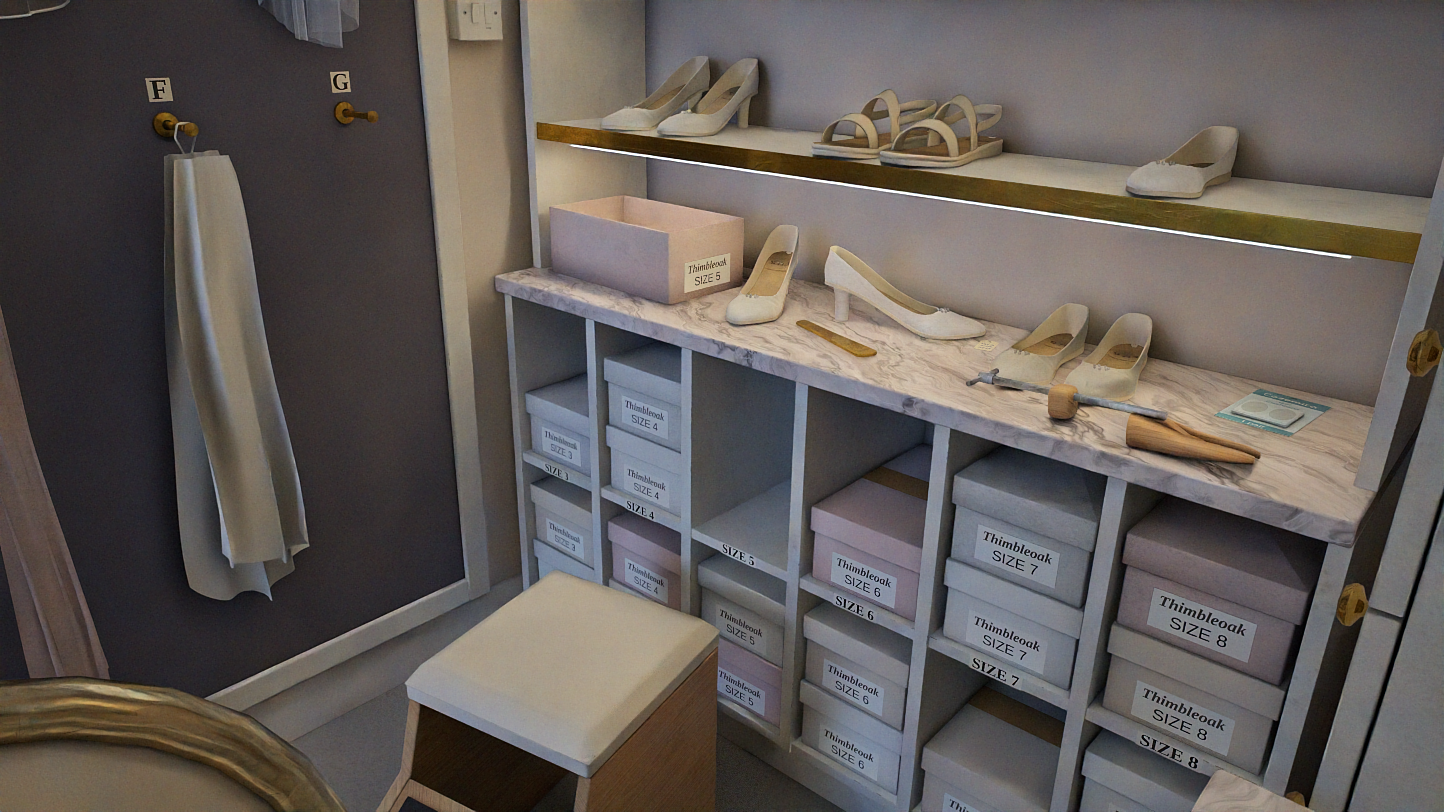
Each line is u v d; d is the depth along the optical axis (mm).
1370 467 1016
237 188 1338
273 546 1556
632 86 1896
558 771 1659
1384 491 1075
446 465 1842
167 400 1437
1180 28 1275
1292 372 1294
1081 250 1437
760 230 1825
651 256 1623
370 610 1796
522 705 1240
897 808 1496
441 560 1890
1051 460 1332
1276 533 1152
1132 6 1306
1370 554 1144
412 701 1326
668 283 1612
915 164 1291
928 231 1594
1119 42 1328
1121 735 1214
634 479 1734
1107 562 1162
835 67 1629
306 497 1643
